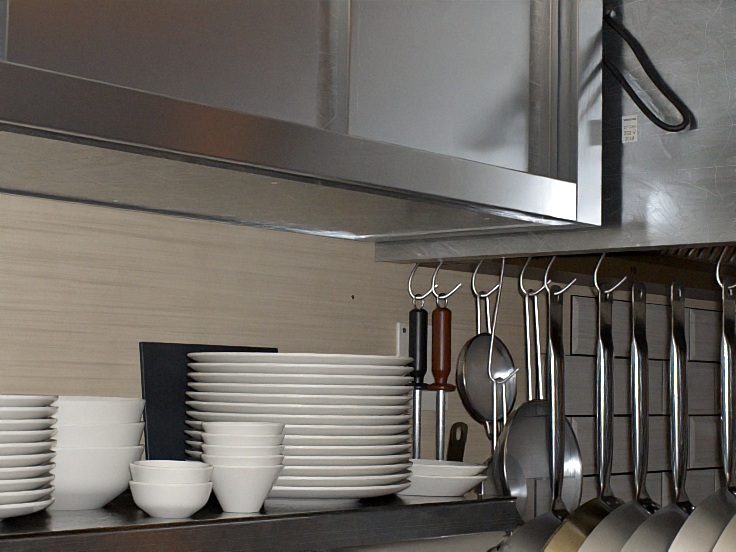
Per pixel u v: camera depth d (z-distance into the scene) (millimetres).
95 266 1711
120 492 1526
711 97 1748
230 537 1452
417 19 1607
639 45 1820
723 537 1633
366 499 1724
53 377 1660
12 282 1623
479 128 1686
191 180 1498
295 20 1426
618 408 2558
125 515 1456
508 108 1731
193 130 1301
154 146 1267
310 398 1582
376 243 2088
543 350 2403
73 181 1522
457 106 1656
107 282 1724
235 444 1494
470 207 1708
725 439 1741
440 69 1635
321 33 1476
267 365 1586
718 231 1728
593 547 1740
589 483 2479
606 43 1853
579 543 1774
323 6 1480
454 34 1657
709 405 2807
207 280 1845
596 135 1807
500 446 1873
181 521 1405
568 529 1787
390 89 1568
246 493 1501
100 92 1224
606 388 1860
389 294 2112
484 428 2273
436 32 1632
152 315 1774
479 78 1690
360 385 1602
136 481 1437
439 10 1638
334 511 1568
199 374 1641
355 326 2054
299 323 1968
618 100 1835
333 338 2018
